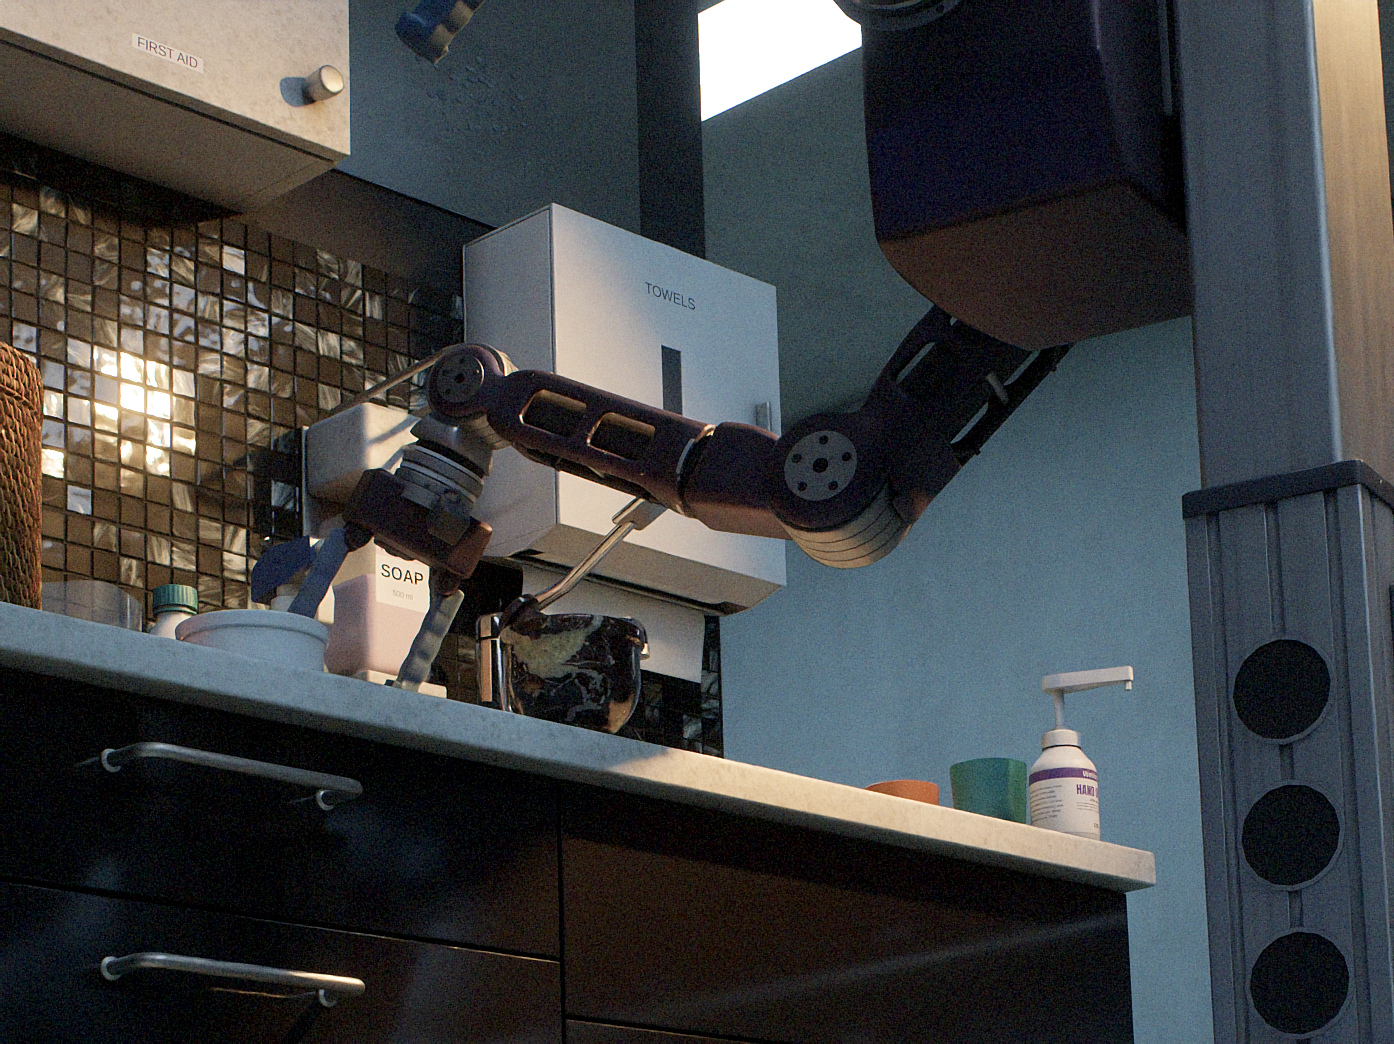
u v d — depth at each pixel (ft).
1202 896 19.174
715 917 7.471
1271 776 5.991
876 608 21.273
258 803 6.529
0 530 6.330
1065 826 8.491
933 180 6.345
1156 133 6.345
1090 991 8.486
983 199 6.316
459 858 6.910
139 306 8.526
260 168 8.570
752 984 7.531
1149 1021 19.360
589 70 9.939
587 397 7.608
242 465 8.709
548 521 9.035
